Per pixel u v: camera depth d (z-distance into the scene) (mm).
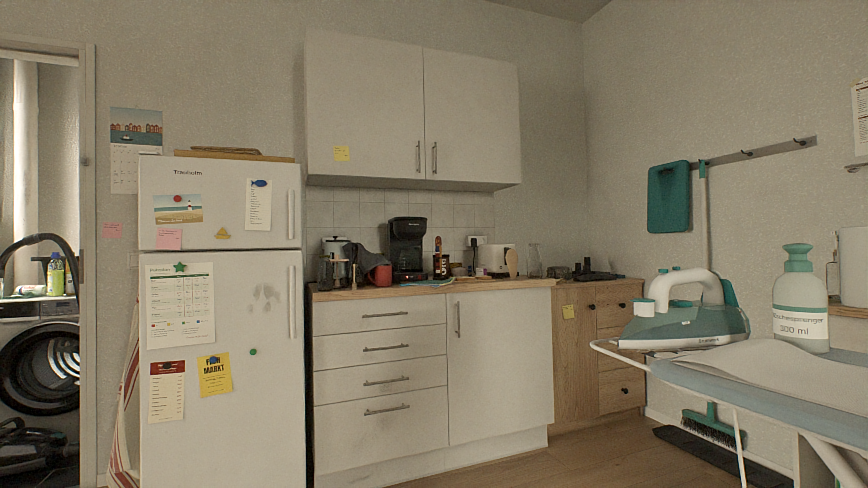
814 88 1596
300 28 2137
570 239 2763
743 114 1847
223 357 1412
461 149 2104
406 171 1989
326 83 1856
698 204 2057
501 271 2062
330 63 1865
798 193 1651
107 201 1806
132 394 1425
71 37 1774
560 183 2745
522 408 1911
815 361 549
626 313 2317
